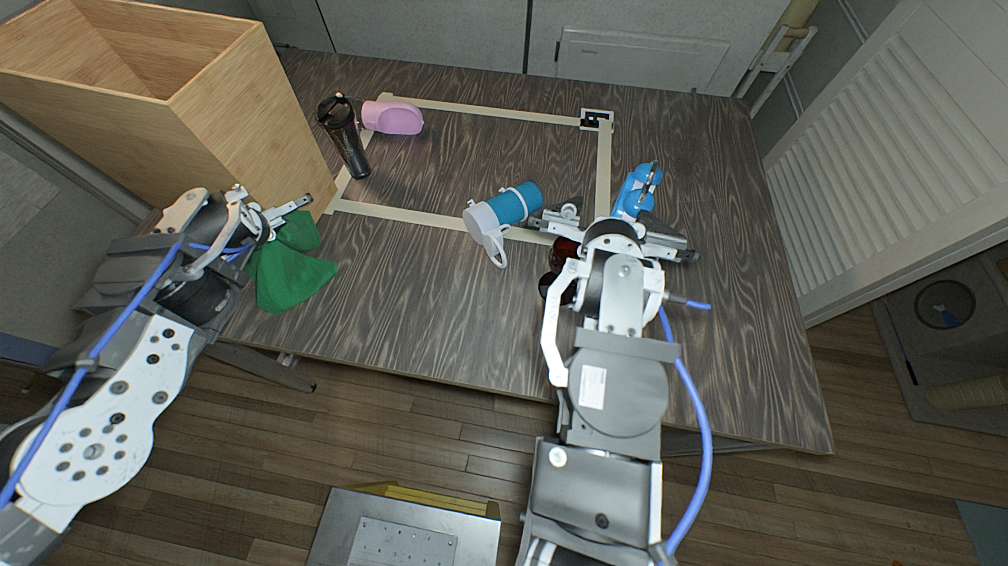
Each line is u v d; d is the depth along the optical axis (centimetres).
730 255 64.6
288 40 145.2
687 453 82.4
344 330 57.4
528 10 108.5
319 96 86.8
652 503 21.4
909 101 72.3
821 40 122.7
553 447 23.0
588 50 108.2
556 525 22.9
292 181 58.5
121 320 23.3
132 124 42.7
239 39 43.6
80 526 109.1
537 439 25.3
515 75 91.1
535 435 121.9
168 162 48.9
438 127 81.3
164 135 43.0
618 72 112.2
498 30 110.8
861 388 129.8
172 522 109.6
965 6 64.1
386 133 80.3
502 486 114.5
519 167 75.2
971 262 121.3
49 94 41.7
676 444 81.8
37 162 98.1
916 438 121.7
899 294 142.7
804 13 100.5
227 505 111.8
